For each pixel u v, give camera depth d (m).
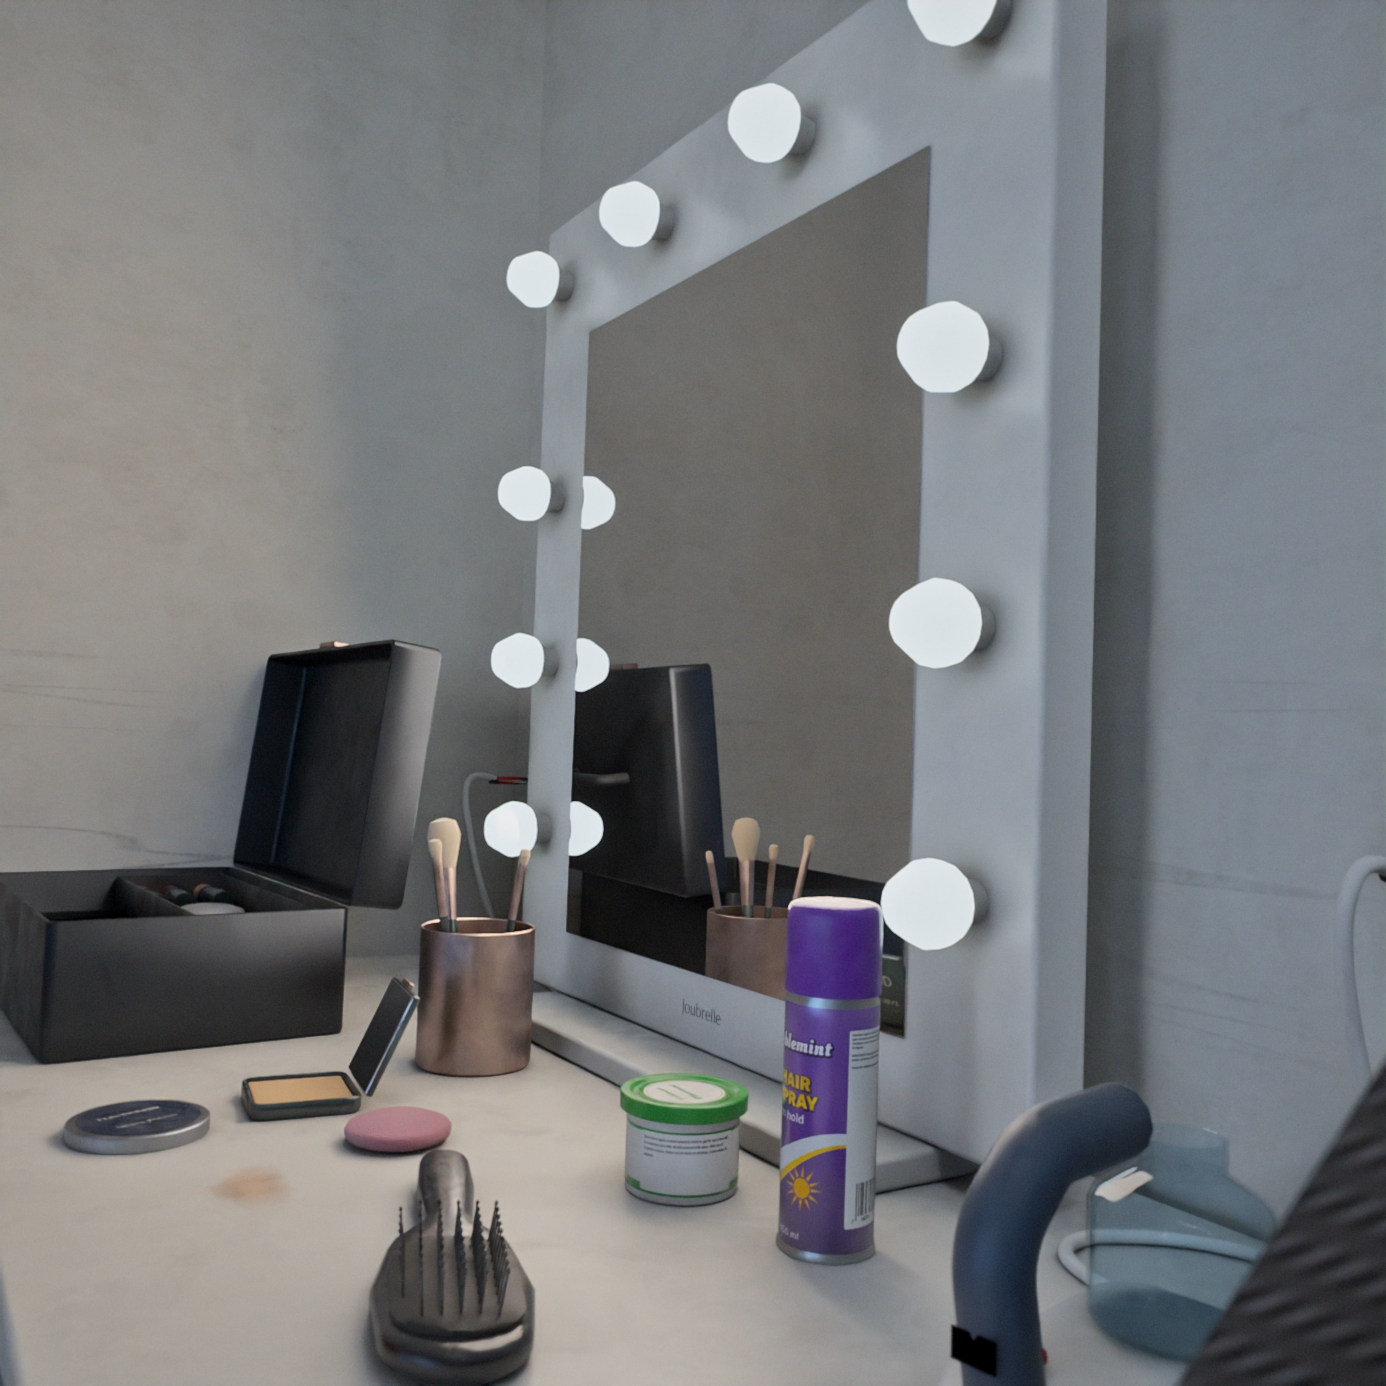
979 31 0.692
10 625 1.208
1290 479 0.675
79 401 1.243
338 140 1.386
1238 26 0.716
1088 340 0.679
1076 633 0.670
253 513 1.331
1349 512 0.646
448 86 1.455
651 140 1.287
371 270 1.403
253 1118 0.773
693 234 0.973
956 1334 0.376
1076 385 0.673
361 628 1.391
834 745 0.794
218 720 1.308
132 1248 0.580
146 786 1.270
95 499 1.249
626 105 1.337
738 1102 0.668
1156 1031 0.728
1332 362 0.658
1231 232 0.713
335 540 1.377
